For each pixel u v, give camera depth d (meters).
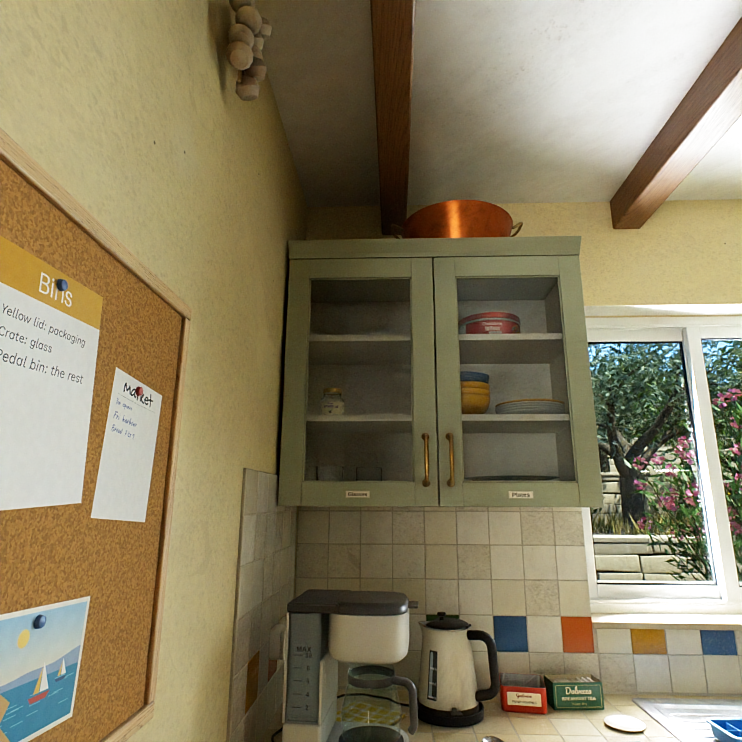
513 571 1.600
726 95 1.257
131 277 0.614
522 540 1.622
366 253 1.523
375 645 1.068
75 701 0.502
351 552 1.633
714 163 1.684
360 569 1.621
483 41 1.243
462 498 1.348
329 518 1.662
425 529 1.641
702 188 1.818
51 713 0.466
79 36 0.535
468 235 1.521
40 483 0.453
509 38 1.234
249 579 1.116
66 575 0.489
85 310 0.521
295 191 1.709
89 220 0.519
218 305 0.953
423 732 1.252
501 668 1.537
